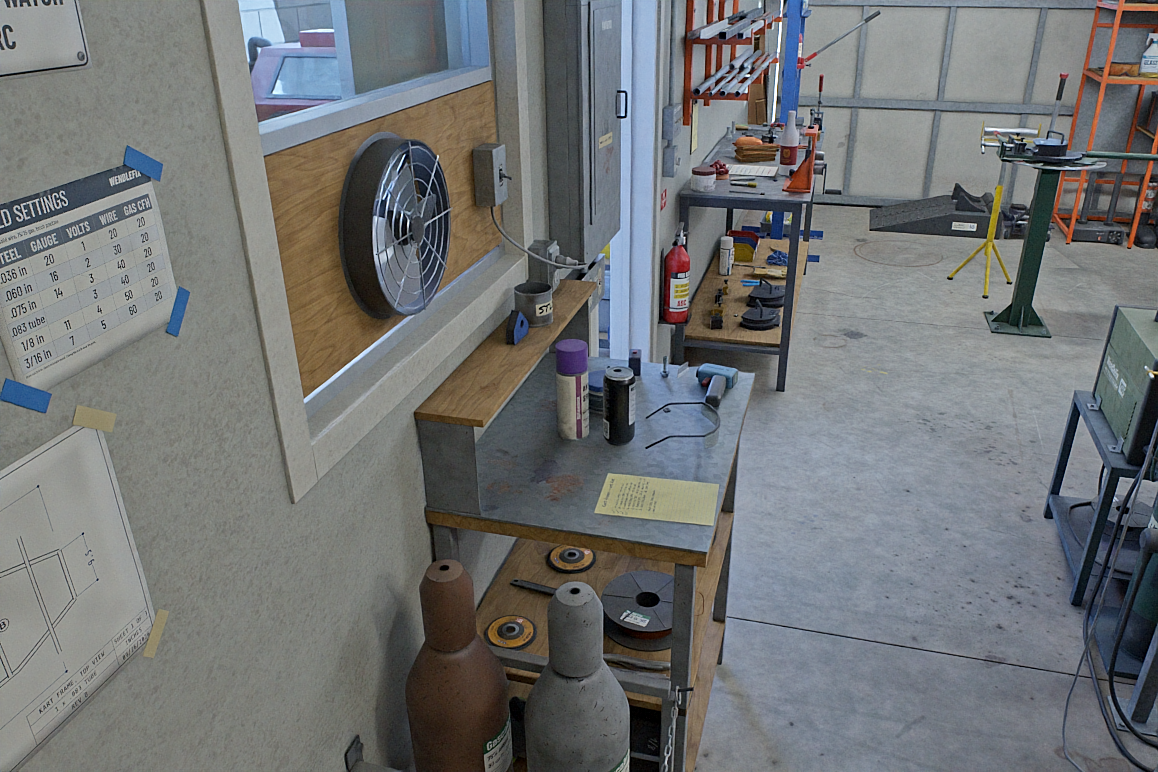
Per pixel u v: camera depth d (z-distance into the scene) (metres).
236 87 0.991
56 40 0.762
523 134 1.903
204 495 1.028
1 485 0.758
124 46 0.837
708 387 2.068
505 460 1.778
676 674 1.644
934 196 6.849
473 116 1.729
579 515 1.599
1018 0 6.104
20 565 0.786
